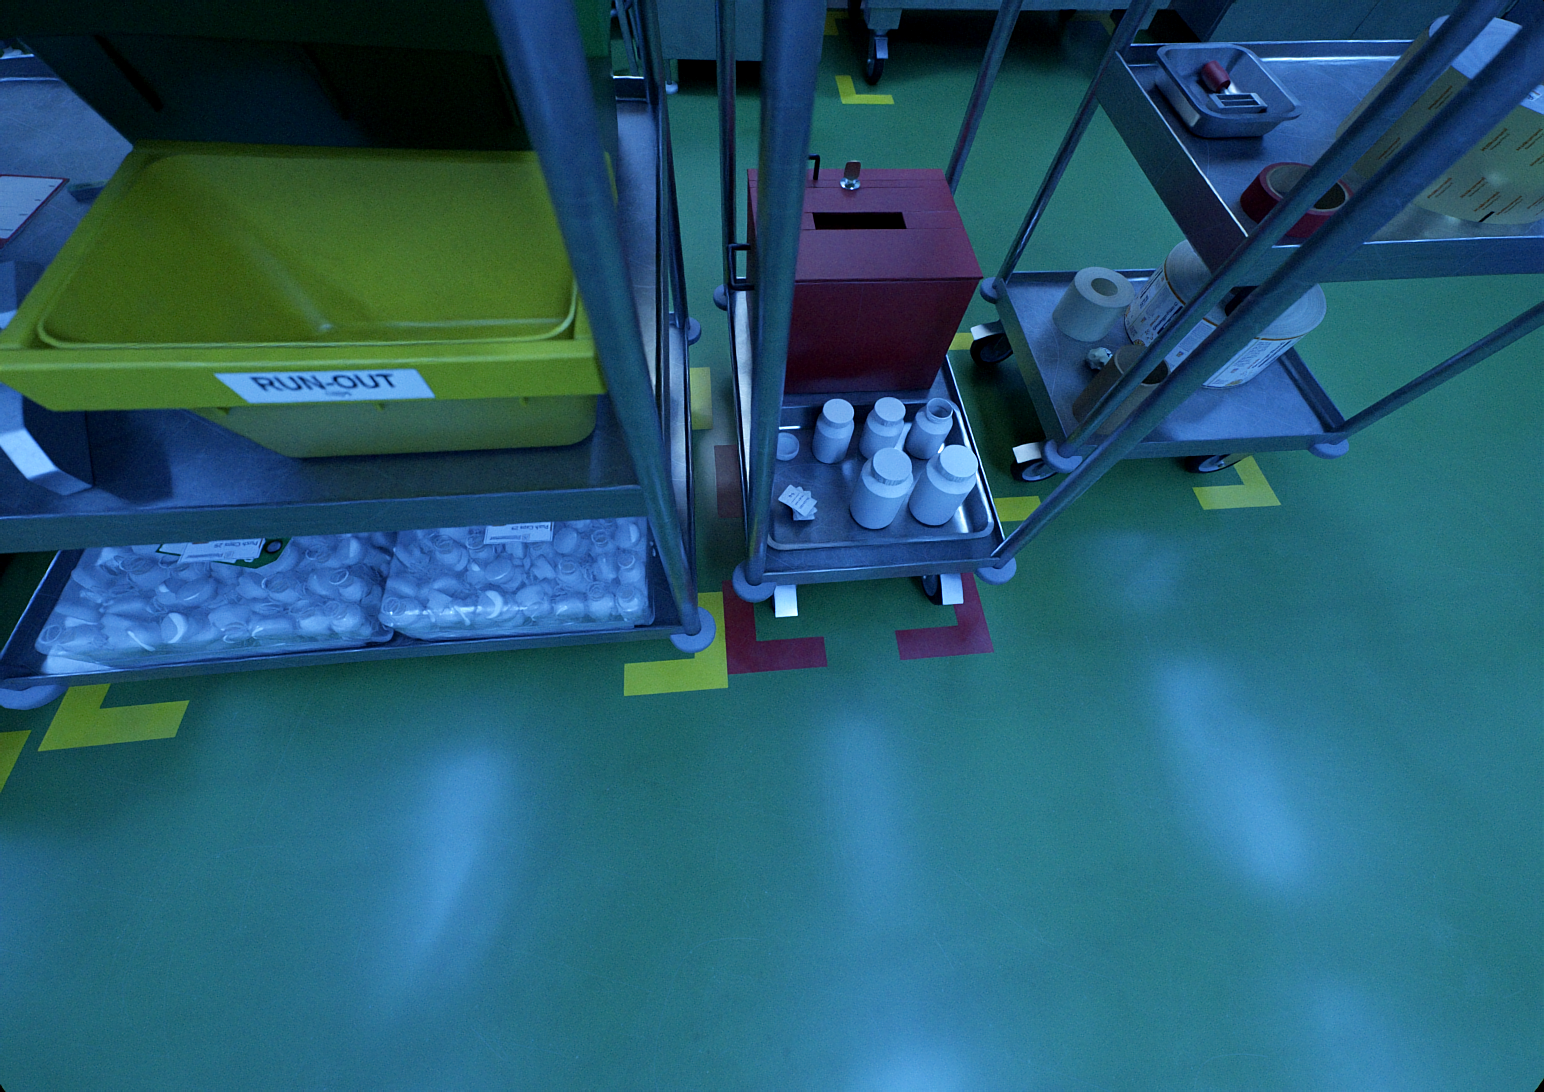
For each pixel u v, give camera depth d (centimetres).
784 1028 68.2
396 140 43.0
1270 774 84.8
